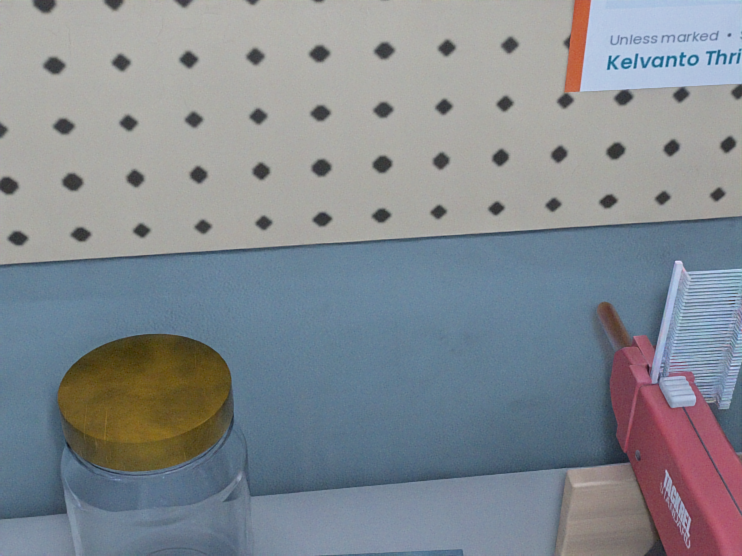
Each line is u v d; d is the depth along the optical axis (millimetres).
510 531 577
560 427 614
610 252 553
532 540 572
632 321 579
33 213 472
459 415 599
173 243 489
